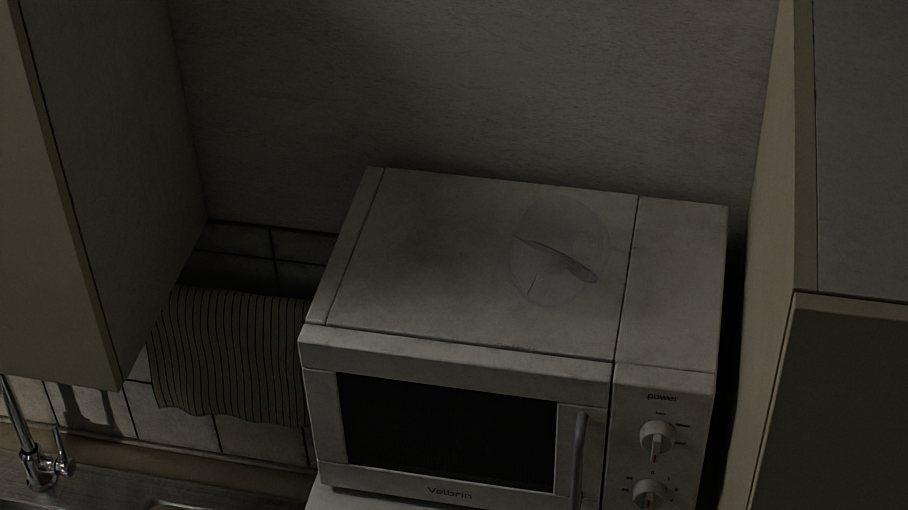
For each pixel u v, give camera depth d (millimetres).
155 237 1588
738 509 1124
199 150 1688
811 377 909
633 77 1482
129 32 1438
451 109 1564
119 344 1515
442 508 1548
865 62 1083
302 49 1547
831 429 941
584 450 1419
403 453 1558
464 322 1403
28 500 2052
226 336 1805
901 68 1076
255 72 1584
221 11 1531
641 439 1362
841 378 904
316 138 1636
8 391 1923
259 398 1877
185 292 1778
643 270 1458
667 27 1429
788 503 1007
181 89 1613
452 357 1368
